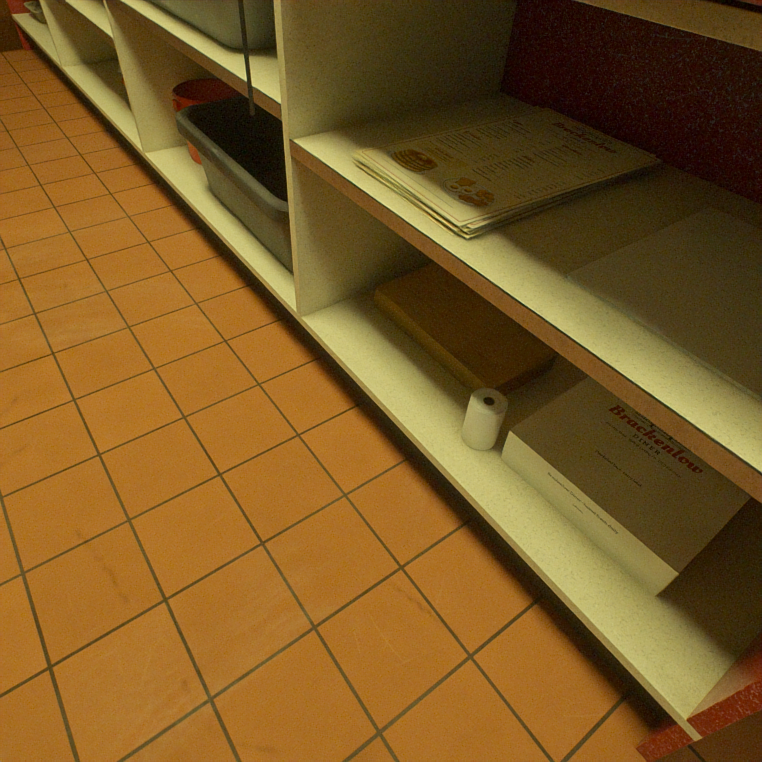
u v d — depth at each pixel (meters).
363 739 0.660
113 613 0.750
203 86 1.398
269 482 0.909
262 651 0.725
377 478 0.924
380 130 0.807
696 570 0.685
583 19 0.785
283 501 0.885
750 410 0.439
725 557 0.699
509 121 0.811
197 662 0.712
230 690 0.691
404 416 0.842
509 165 0.704
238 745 0.650
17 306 1.198
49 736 0.648
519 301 0.526
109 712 0.668
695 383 0.458
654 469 0.710
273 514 0.868
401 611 0.770
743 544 0.714
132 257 1.348
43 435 0.956
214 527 0.847
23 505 0.859
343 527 0.857
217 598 0.771
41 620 0.740
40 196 1.537
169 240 1.409
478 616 0.769
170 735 0.654
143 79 1.340
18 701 0.672
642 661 0.606
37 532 0.829
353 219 0.930
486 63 0.896
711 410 0.437
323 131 0.793
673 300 0.532
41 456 0.925
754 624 0.641
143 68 1.326
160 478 0.905
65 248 1.363
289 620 0.754
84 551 0.811
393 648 0.735
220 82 1.400
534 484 0.755
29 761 0.630
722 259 0.589
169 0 1.024
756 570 0.689
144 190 1.588
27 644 0.718
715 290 0.547
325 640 0.738
